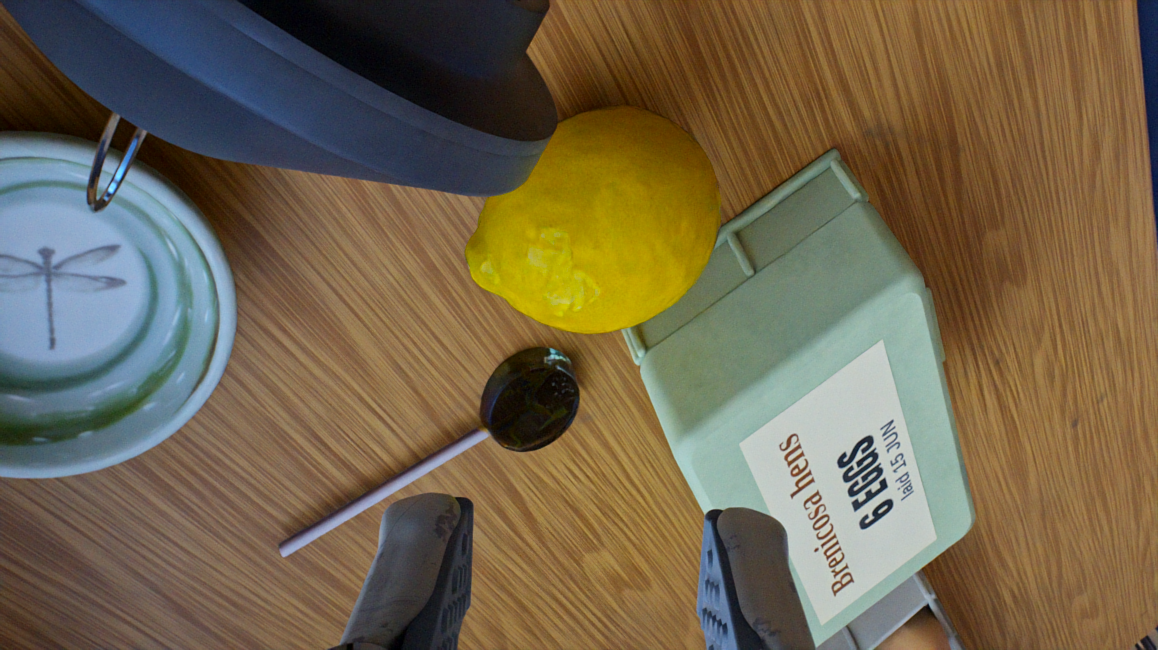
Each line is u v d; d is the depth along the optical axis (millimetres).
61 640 358
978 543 603
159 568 361
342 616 411
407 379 366
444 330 362
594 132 309
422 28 169
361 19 160
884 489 405
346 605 409
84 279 289
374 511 390
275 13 145
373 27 162
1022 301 500
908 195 428
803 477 378
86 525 339
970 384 517
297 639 407
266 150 169
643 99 349
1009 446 563
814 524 396
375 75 156
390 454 380
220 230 308
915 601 556
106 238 286
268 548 377
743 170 383
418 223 336
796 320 354
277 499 368
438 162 169
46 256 281
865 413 374
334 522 376
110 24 136
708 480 356
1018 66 418
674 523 472
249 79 143
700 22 343
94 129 278
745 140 377
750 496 370
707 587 157
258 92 145
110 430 306
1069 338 534
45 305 288
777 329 354
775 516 382
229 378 335
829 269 362
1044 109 438
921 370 376
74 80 177
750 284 370
